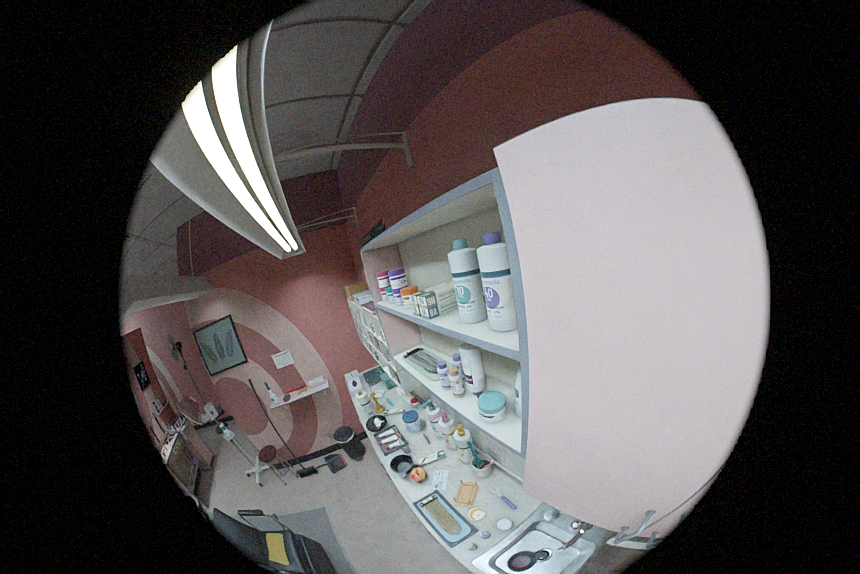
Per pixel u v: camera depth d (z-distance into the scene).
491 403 0.451
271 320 1.477
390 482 1.406
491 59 0.237
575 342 0.147
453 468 0.818
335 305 1.856
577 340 0.145
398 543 0.718
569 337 0.152
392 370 1.129
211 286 0.975
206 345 0.984
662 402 0.079
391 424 1.222
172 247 0.715
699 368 0.051
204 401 1.484
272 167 0.284
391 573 0.378
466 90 0.339
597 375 0.134
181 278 0.529
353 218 1.503
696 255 0.050
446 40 0.261
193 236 0.810
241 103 0.089
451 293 0.527
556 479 0.193
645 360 0.095
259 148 0.255
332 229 1.770
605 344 0.124
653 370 0.089
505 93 0.277
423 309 0.508
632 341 0.104
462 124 0.404
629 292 0.100
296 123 0.757
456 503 0.603
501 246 0.310
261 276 1.394
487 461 0.805
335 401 1.865
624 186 0.081
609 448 0.122
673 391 0.071
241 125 0.126
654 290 0.084
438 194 0.581
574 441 0.162
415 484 0.739
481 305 0.407
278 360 1.513
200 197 0.167
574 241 0.126
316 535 0.598
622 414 0.113
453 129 0.433
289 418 1.536
